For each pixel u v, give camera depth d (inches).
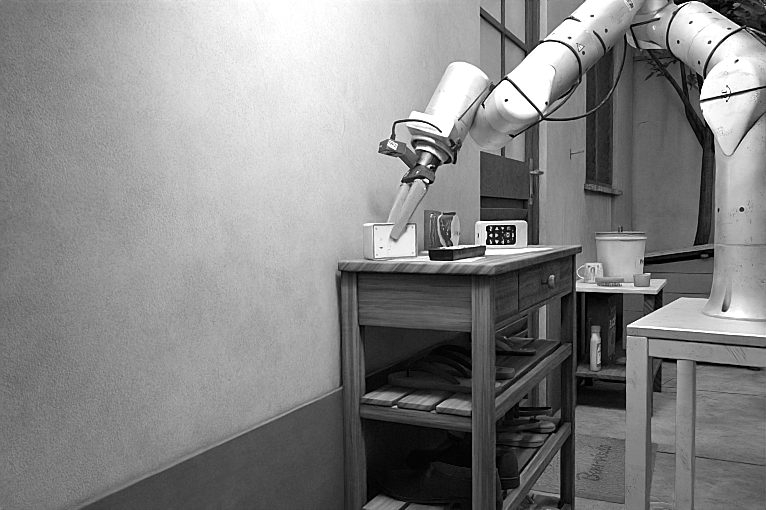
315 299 50.53
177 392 37.90
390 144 53.01
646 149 216.09
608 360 129.38
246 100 42.92
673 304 51.85
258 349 44.43
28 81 29.53
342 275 52.76
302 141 48.65
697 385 140.61
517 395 55.05
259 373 44.57
